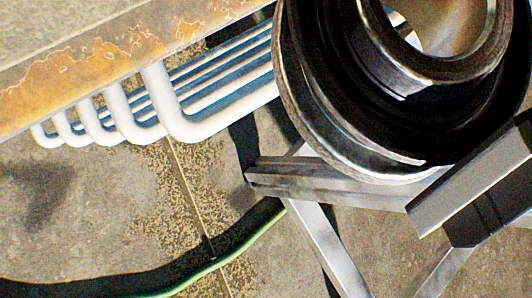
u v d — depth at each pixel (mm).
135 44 241
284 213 1287
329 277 1221
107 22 236
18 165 1084
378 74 152
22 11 220
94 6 231
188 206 1213
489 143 141
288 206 1171
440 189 152
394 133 156
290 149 1186
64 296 1115
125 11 236
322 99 150
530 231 1589
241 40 787
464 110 161
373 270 1390
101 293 1142
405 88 152
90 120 475
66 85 230
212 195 1232
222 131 1242
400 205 868
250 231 1266
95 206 1138
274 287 1288
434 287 1290
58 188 1112
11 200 1079
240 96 346
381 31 147
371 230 1388
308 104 168
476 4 164
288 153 1176
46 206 1103
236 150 1254
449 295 1479
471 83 152
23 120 224
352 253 1367
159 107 328
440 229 1469
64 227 1115
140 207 1173
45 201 1102
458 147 159
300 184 1070
